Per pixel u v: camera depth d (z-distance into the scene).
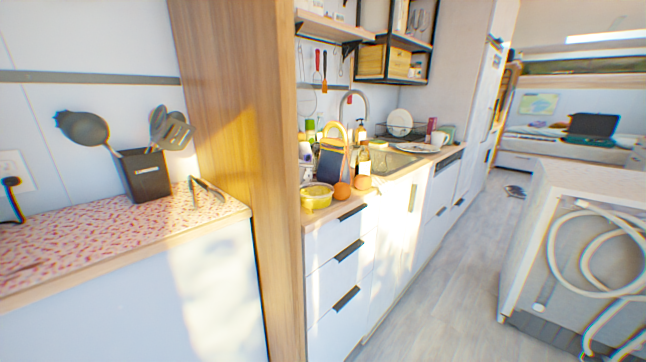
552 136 4.031
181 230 0.565
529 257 1.156
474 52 1.523
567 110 4.337
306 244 0.635
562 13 2.566
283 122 0.476
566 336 1.169
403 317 1.379
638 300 0.922
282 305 0.713
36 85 0.579
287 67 0.450
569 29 3.156
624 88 3.809
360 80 1.435
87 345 0.480
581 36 3.819
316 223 0.621
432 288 1.589
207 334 0.696
